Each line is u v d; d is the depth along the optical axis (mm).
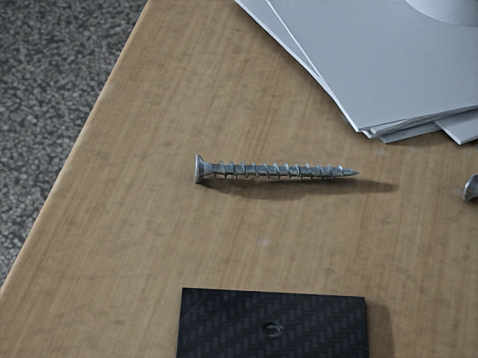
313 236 404
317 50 473
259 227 407
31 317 374
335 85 457
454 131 443
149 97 457
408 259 398
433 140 443
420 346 370
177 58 475
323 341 368
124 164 428
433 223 411
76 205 412
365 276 391
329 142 440
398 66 466
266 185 422
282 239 403
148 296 382
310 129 446
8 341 367
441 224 410
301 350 365
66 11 2238
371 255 399
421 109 448
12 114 2012
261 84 465
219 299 379
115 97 456
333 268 394
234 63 474
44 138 1969
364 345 367
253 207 414
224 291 382
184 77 466
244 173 420
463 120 448
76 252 395
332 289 387
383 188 423
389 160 434
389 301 384
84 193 416
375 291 387
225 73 469
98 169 426
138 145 436
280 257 397
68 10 2240
